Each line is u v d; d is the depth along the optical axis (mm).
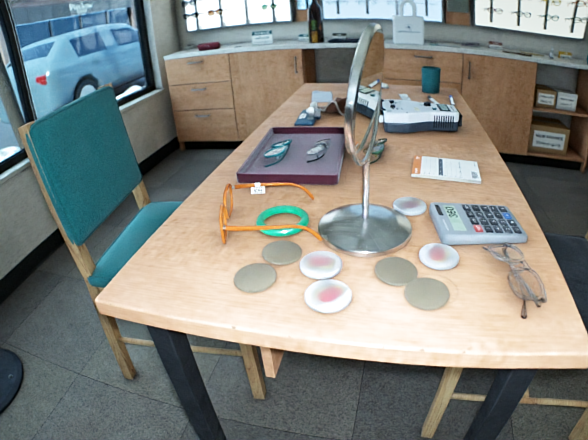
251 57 2653
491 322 407
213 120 2989
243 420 1105
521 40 2420
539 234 545
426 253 521
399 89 1433
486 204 637
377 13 2586
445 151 856
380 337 410
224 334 450
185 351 598
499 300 435
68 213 914
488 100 2384
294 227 557
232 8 2810
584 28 2172
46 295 1663
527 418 971
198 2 2834
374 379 1204
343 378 1221
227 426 1087
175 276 528
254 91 2786
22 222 1760
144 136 2819
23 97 1734
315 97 1357
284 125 1088
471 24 2482
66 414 1098
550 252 503
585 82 2283
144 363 1313
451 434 984
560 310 402
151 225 1189
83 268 987
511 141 2479
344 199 685
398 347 396
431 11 2470
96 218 1020
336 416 1097
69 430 1043
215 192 746
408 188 706
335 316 444
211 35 3029
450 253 516
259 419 1106
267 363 589
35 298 1644
